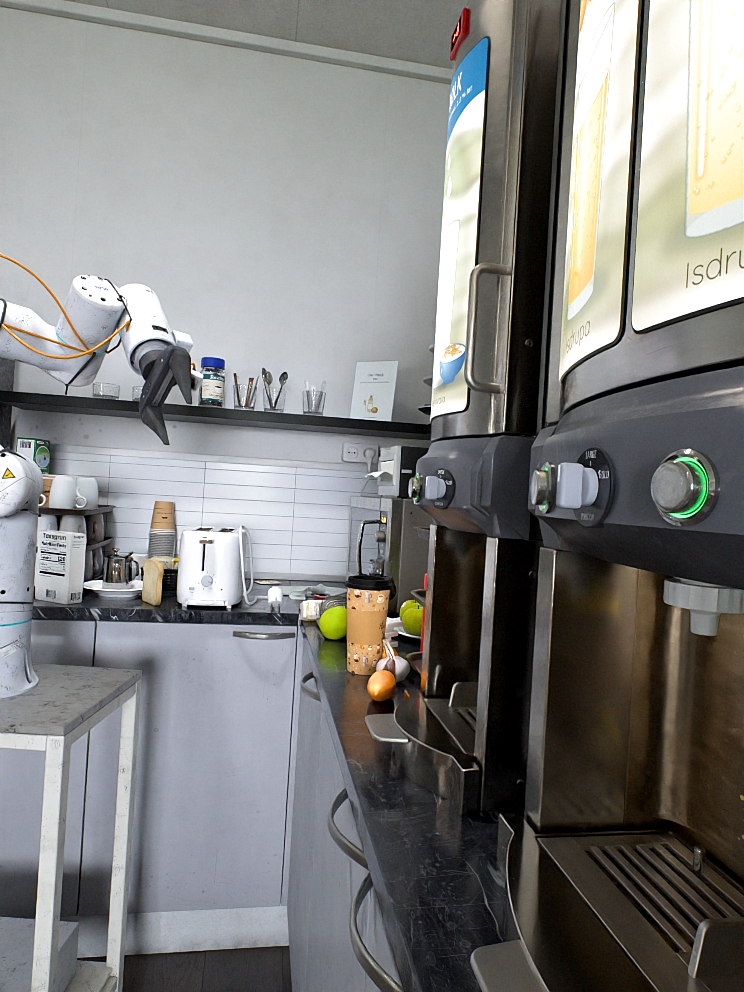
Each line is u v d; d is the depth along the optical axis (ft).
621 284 1.202
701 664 1.703
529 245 2.103
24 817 4.995
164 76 7.033
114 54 6.944
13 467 3.463
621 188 1.224
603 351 1.271
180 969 5.197
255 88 7.198
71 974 4.075
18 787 4.987
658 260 1.097
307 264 7.303
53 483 5.777
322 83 7.324
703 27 1.028
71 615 5.011
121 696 3.995
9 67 6.768
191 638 5.202
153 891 5.160
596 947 1.265
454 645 2.829
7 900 4.977
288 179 7.264
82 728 3.482
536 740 1.748
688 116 1.048
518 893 1.425
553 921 1.337
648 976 1.197
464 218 2.333
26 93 6.797
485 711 2.089
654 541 1.054
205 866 5.228
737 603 1.384
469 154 2.328
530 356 2.105
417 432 6.820
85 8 6.785
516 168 2.104
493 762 2.089
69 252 6.875
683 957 1.254
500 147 2.206
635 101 1.198
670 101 1.091
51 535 5.187
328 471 7.326
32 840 5.006
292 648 5.340
